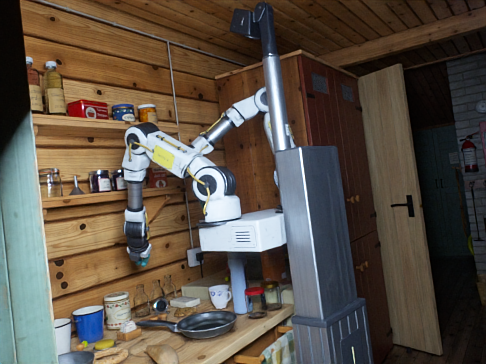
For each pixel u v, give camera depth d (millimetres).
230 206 1160
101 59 1865
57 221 1616
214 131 1455
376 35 2817
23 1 1594
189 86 2348
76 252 1646
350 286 1212
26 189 190
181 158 1203
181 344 1355
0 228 175
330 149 1221
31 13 1615
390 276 3111
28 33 1600
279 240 1131
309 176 1127
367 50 2917
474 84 4017
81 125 1509
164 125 1862
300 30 2547
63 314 1571
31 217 190
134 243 1439
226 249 1155
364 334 1208
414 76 4923
